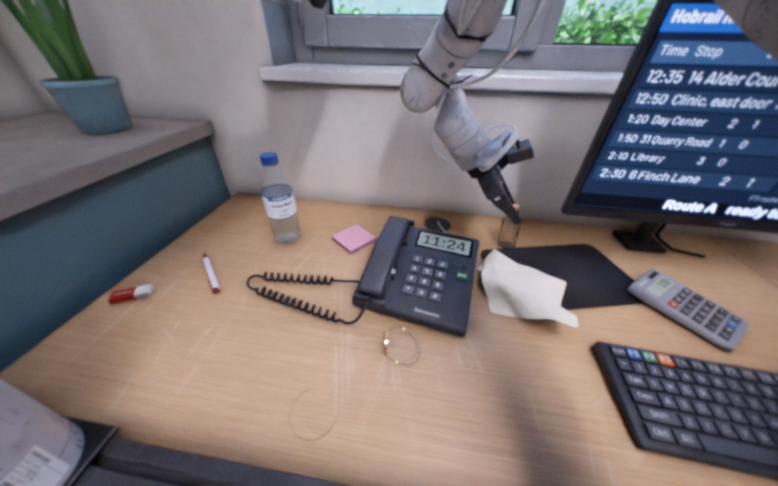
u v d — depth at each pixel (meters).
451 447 0.320
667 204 0.463
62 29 0.511
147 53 0.646
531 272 0.537
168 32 0.613
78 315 0.462
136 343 0.422
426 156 0.684
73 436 0.271
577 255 0.607
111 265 0.536
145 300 0.491
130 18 0.609
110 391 0.364
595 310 0.488
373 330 0.447
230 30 0.591
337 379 0.382
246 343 0.425
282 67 0.607
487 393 0.370
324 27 0.650
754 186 0.427
